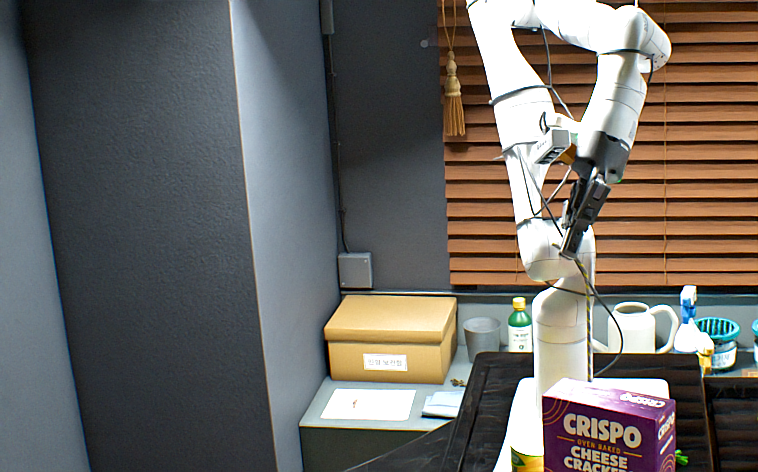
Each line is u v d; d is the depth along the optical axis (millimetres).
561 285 1780
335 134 2733
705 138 2574
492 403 1889
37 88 2153
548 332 1746
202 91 2109
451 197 2687
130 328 2260
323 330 2668
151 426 2315
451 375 2660
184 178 2159
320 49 2665
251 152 2175
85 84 2137
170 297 2229
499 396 1913
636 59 1557
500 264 2720
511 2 1806
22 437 2093
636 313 2702
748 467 1757
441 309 2698
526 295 2758
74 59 2127
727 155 2579
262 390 2256
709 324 2652
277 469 2301
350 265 2787
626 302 2682
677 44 2543
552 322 1739
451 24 2583
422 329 2587
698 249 2644
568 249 1483
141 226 2198
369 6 2650
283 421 2347
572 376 1759
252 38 2183
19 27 2113
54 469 2212
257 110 2212
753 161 2587
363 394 2576
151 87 2121
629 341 2609
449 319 2672
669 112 2576
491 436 1779
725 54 2524
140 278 2228
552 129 1493
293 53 2451
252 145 2181
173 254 2204
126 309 2250
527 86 1764
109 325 2265
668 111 2577
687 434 1753
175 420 2303
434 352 2594
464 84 2613
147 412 2307
